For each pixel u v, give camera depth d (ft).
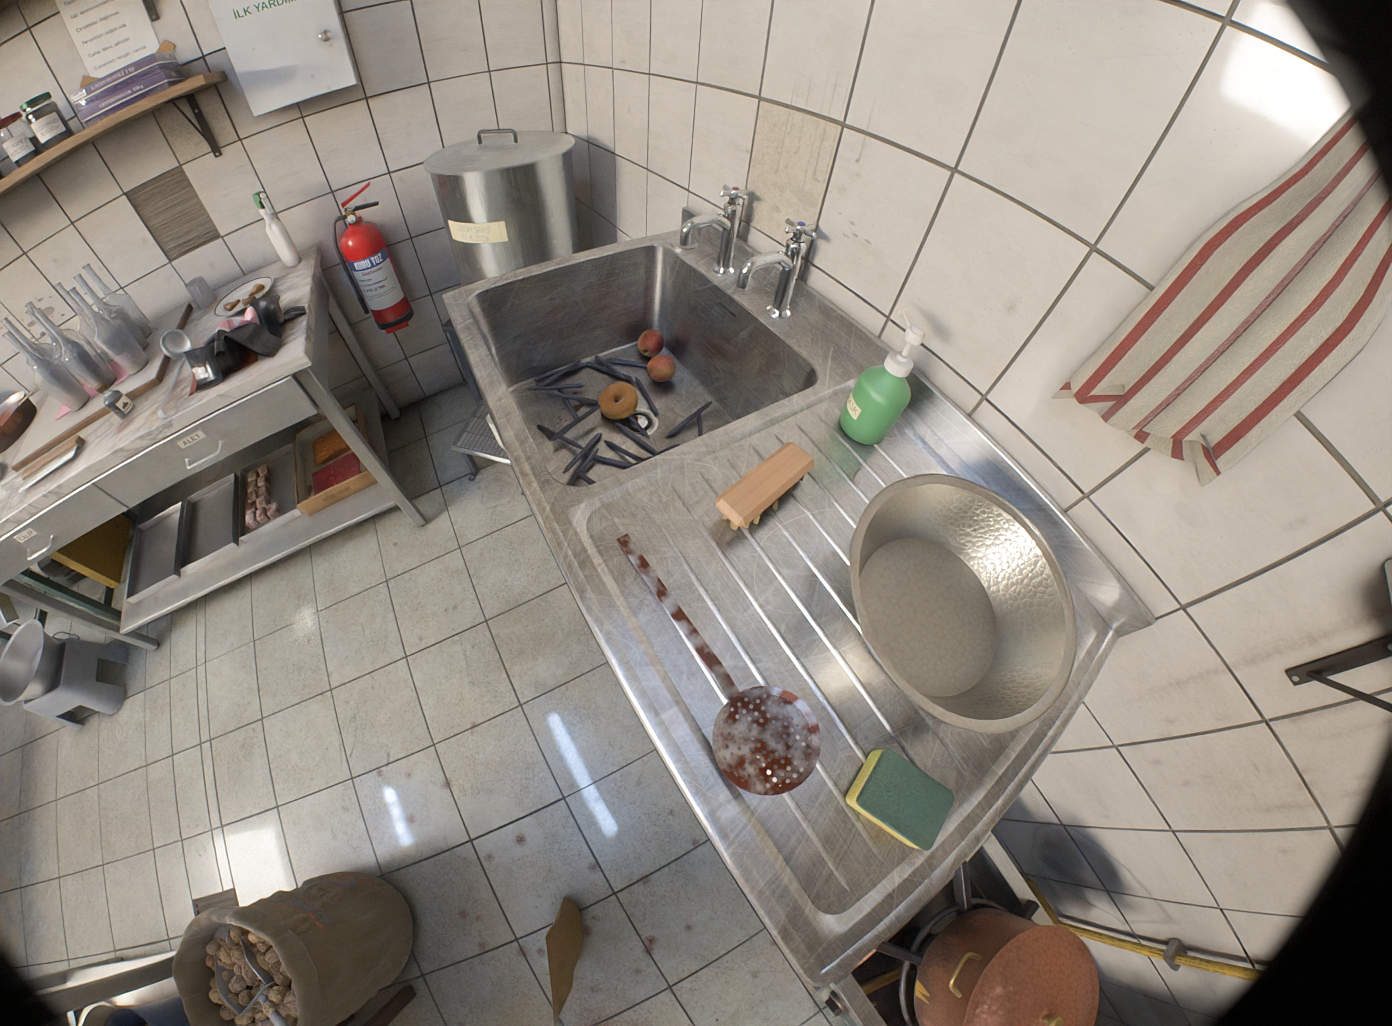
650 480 1.834
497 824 3.145
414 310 5.088
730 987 2.326
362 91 2.970
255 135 2.711
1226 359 0.710
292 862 2.686
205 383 2.461
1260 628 0.769
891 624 1.440
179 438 2.427
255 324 2.496
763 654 1.415
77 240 2.218
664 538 1.682
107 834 2.338
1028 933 1.125
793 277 2.299
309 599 4.304
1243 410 0.708
